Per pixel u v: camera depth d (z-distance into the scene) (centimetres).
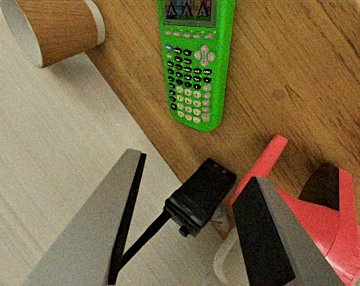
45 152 31.6
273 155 19.3
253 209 6.5
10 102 31.5
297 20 16.1
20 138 30.5
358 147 17.7
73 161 33.2
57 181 31.0
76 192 31.8
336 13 14.5
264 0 16.9
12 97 31.9
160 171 40.7
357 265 11.5
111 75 38.7
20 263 25.8
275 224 5.7
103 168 35.2
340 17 14.4
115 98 41.4
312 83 17.6
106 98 40.3
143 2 25.2
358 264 11.6
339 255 11.6
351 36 14.6
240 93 22.6
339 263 11.4
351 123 17.2
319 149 20.0
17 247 26.2
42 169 30.6
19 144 30.2
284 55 17.9
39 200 29.1
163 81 30.0
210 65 21.0
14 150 29.6
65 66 38.3
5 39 34.5
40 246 27.3
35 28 24.7
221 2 17.2
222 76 21.5
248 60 20.2
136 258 32.8
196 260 38.0
